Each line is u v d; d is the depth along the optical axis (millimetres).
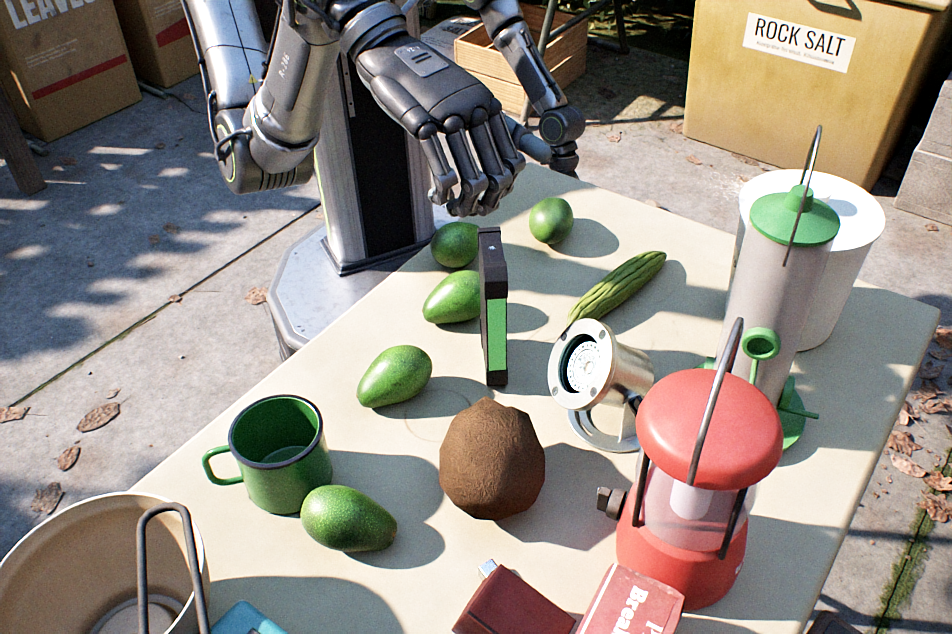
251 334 2014
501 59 2698
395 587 721
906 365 908
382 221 1739
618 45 3113
